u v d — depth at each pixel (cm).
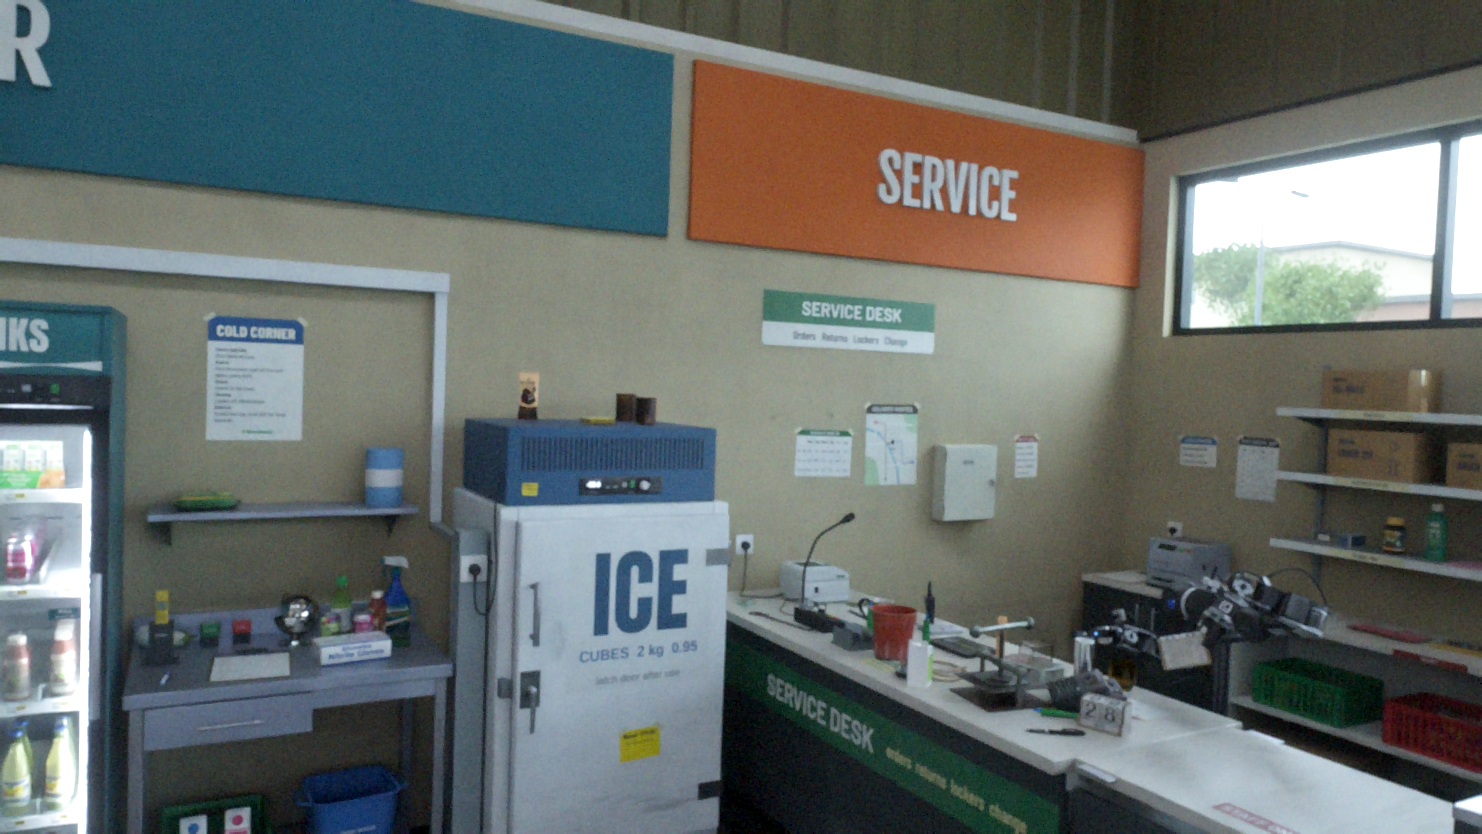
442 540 382.6
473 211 379.5
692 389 429.5
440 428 376.2
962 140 488.6
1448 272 425.2
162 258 330.4
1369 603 441.4
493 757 324.7
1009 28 507.4
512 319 391.4
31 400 259.0
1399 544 412.5
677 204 422.2
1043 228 516.2
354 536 367.6
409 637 341.5
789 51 448.0
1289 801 230.5
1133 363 554.0
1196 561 478.1
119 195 328.4
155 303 334.6
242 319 346.9
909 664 309.2
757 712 387.0
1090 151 529.4
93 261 321.5
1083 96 537.4
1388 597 434.5
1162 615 482.7
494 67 380.7
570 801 331.0
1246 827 215.7
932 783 295.2
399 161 366.1
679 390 426.6
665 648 344.7
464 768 328.2
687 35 421.9
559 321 400.4
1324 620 278.2
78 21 318.5
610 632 334.8
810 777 353.6
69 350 263.7
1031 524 525.7
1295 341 472.8
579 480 339.1
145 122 328.3
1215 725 282.5
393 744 377.5
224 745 350.5
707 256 429.9
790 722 365.8
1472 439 406.9
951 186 483.9
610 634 334.9
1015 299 513.4
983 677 301.0
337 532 364.8
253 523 351.6
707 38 426.4
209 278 341.7
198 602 344.6
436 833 324.8
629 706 339.4
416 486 377.2
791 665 365.8
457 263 380.5
